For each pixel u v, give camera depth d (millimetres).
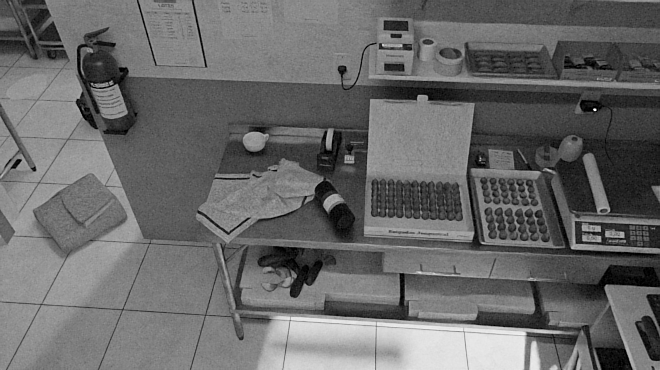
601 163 2271
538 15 1952
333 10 1997
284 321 2728
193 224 2990
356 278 2472
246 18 2050
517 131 2343
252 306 2446
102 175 3512
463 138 2083
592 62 1887
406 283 2464
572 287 2456
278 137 2411
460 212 2015
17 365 2568
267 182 2156
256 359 2581
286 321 2728
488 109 2270
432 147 2105
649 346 1788
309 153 2331
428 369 2538
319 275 2485
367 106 2308
